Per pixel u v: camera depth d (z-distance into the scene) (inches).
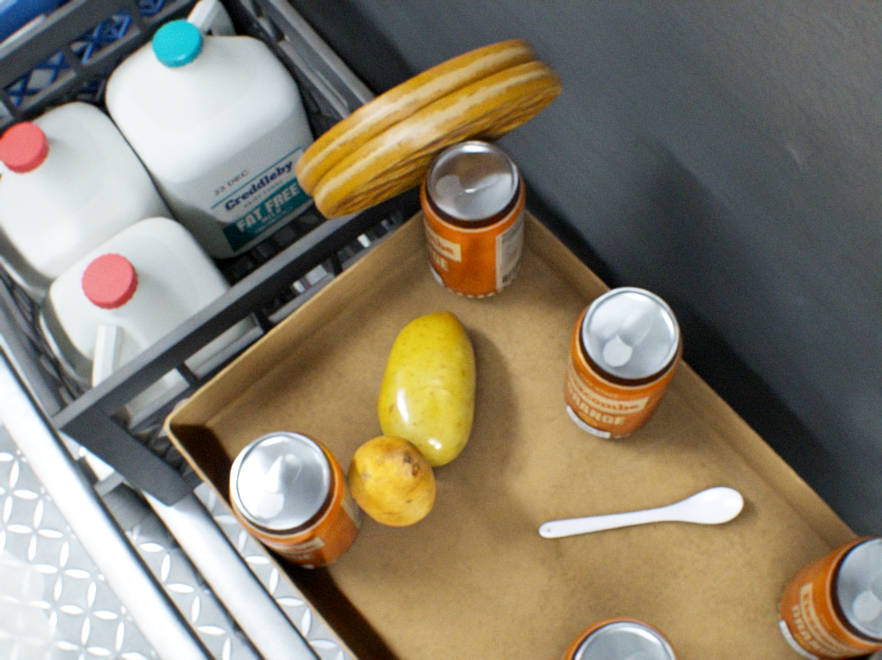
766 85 23.46
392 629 26.12
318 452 22.89
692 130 27.66
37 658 43.85
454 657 25.79
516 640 25.88
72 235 33.16
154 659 43.70
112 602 44.67
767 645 25.47
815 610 22.28
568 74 31.54
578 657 21.06
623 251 37.08
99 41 37.60
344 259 42.84
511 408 28.07
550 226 41.53
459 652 25.83
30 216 32.64
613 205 35.21
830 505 35.87
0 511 46.36
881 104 20.42
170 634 36.21
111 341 30.32
